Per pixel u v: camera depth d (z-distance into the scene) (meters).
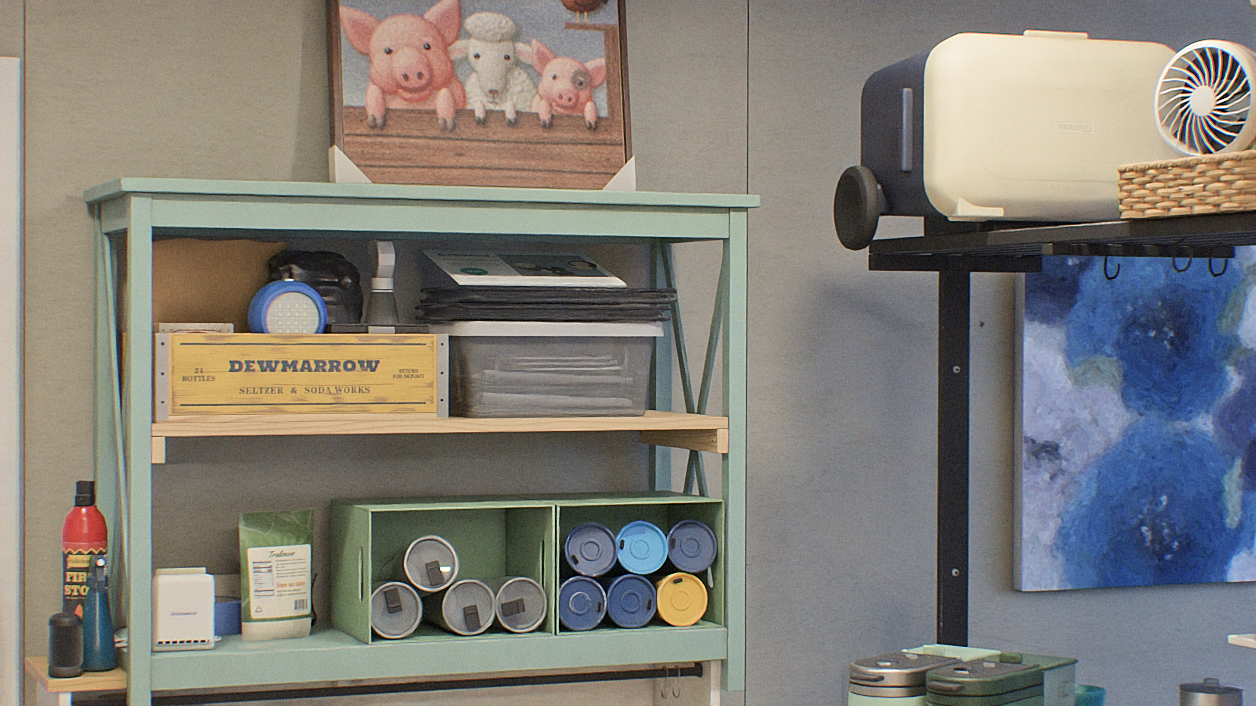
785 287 3.992
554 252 3.705
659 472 3.848
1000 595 4.161
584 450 3.856
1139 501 4.226
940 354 3.599
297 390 3.322
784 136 3.987
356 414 3.356
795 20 3.992
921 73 3.253
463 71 3.701
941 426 3.596
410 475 3.743
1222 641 4.343
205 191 3.246
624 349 3.881
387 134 3.640
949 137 3.188
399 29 3.669
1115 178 3.261
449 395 3.767
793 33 3.991
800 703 4.013
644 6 3.886
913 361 4.088
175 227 3.262
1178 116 2.888
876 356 4.060
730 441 3.568
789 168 3.992
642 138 3.888
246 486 3.643
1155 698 4.289
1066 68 3.235
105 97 3.553
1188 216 2.789
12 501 3.492
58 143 3.527
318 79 3.678
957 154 3.187
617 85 3.799
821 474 4.023
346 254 3.699
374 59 3.647
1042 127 3.222
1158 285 4.236
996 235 3.202
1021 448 4.140
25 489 3.515
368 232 3.662
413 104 3.662
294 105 3.664
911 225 4.083
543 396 3.525
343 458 3.701
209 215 3.264
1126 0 4.245
